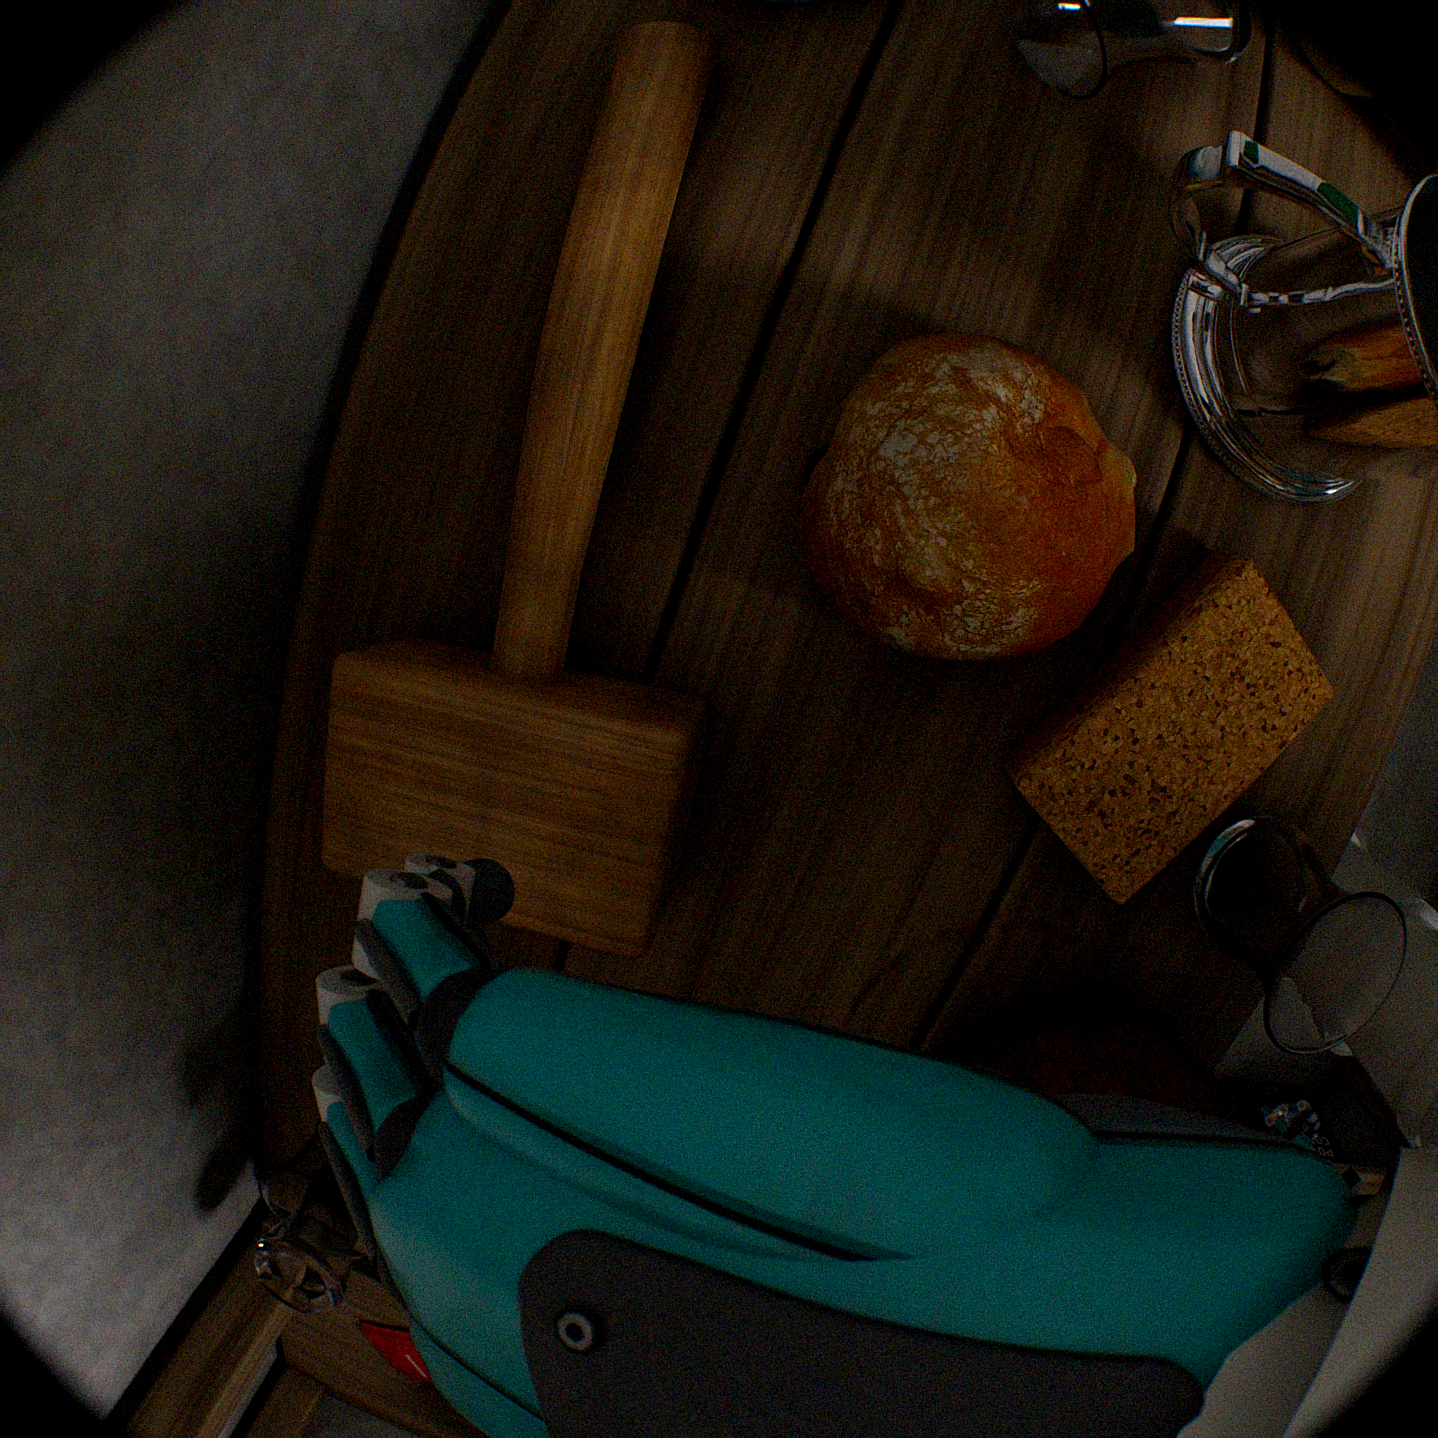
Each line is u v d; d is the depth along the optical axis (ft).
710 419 0.844
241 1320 1.100
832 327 0.801
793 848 0.970
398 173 0.791
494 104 0.753
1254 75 0.602
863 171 0.741
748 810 0.964
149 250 0.496
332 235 0.744
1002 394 0.639
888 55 0.688
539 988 0.171
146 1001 0.892
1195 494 0.792
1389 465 0.521
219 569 0.829
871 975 1.006
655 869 0.787
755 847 0.976
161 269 0.525
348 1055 0.233
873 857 0.961
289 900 1.095
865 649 0.895
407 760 0.791
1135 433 0.786
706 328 0.816
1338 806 0.861
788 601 0.891
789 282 0.857
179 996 0.981
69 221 0.387
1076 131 0.686
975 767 0.916
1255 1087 3.899
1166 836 0.810
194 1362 0.951
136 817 0.801
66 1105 0.713
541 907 0.808
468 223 0.804
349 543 0.932
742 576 0.890
